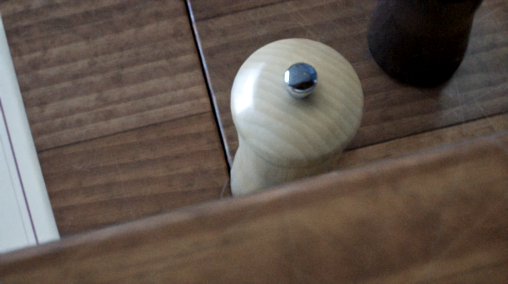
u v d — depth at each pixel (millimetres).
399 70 655
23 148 652
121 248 188
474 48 676
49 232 638
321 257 188
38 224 639
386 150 657
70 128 656
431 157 194
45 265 187
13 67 666
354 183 192
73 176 648
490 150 194
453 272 188
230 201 191
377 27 647
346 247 189
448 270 188
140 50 671
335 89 520
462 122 663
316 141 518
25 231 638
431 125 662
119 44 672
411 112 664
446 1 571
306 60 523
